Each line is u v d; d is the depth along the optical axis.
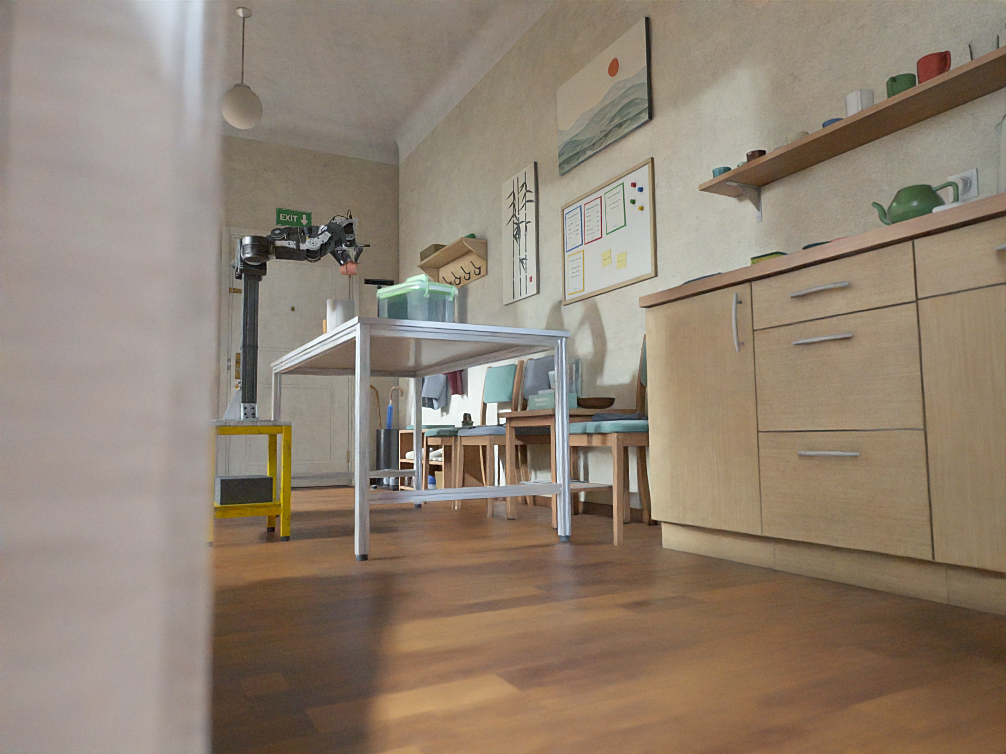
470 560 2.283
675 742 0.912
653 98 3.256
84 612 0.216
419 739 0.932
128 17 0.237
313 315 6.006
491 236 4.724
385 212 6.385
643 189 3.284
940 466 1.601
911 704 1.029
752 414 2.094
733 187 2.674
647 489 3.110
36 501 0.212
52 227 0.220
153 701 0.226
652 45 3.274
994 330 1.509
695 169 2.994
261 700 1.079
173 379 0.246
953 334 1.584
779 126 2.604
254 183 5.864
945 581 1.630
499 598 1.740
